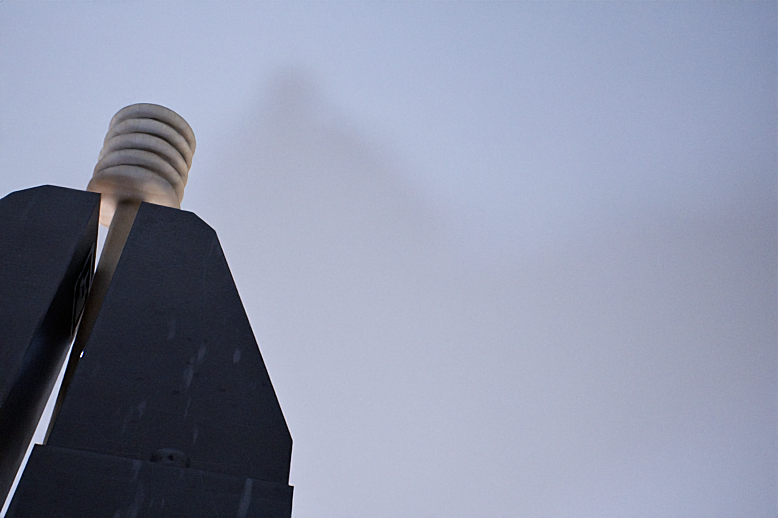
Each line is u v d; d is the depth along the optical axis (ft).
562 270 1.330
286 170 1.274
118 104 1.244
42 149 1.203
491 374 1.261
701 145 1.445
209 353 0.523
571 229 1.352
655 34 1.484
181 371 0.507
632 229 1.376
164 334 0.527
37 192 0.607
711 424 1.316
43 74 1.232
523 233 1.332
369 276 1.259
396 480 1.191
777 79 1.513
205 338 0.532
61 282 0.545
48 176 1.195
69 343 0.613
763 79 1.507
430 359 1.246
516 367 1.272
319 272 1.244
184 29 1.297
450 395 1.239
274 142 1.281
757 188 1.446
